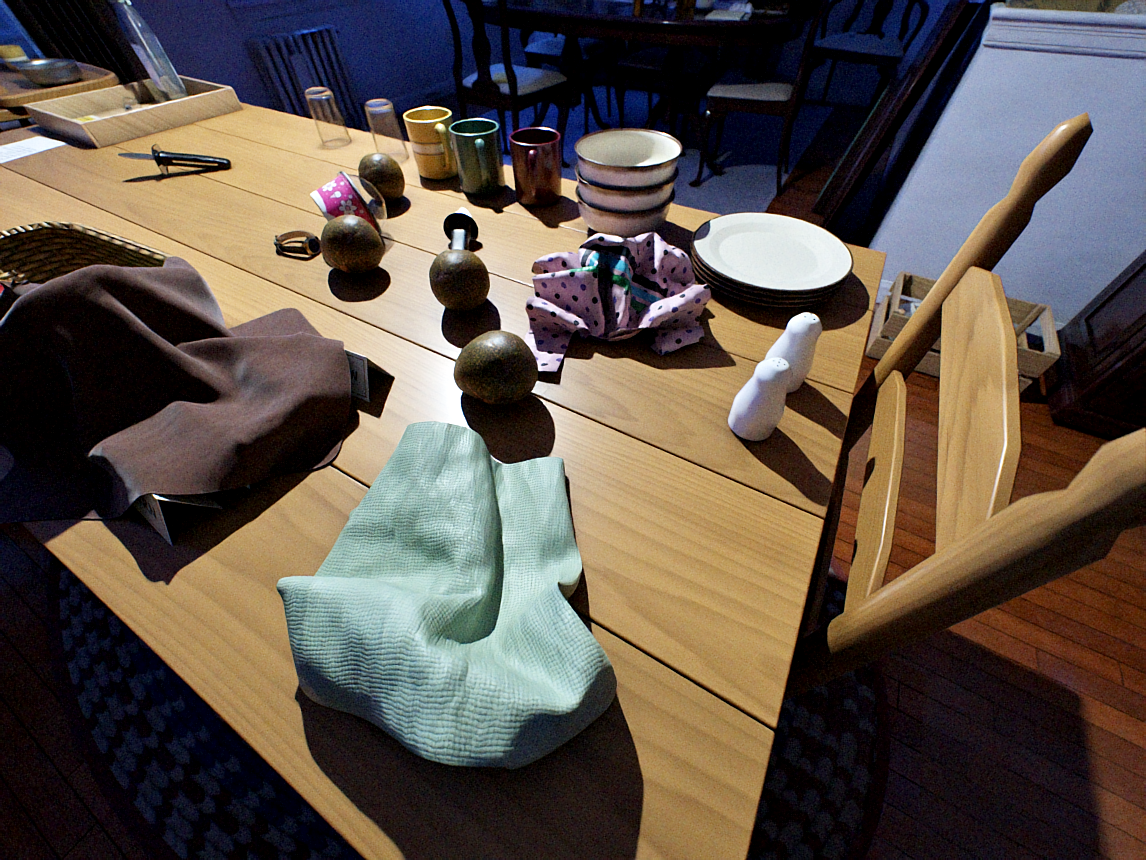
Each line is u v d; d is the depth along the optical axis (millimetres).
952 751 864
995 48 1255
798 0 1957
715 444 419
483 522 325
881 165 2815
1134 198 1315
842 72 3589
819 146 3042
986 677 947
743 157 2892
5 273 516
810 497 381
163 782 831
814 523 365
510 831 244
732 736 271
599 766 262
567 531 348
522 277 609
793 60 3687
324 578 283
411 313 555
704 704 282
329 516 370
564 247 663
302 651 261
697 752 266
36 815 807
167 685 933
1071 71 1218
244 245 666
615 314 511
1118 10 1121
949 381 339
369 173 698
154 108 976
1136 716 903
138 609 321
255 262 634
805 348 420
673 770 261
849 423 567
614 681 261
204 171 851
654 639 307
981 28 1396
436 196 780
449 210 744
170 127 1010
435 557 315
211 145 943
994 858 768
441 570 308
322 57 2836
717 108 2292
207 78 2506
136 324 382
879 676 942
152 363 391
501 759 209
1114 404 1280
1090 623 1018
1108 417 1313
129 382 390
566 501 363
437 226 706
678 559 345
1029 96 1283
